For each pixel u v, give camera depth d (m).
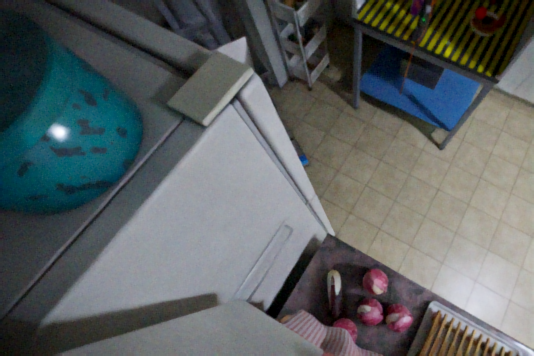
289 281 1.154
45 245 0.241
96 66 0.304
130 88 0.296
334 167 2.149
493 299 1.851
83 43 0.315
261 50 1.993
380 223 2.009
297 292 1.001
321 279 1.017
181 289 0.388
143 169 0.265
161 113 0.286
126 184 0.261
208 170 0.311
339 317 0.976
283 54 2.173
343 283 1.014
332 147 2.206
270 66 2.134
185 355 0.247
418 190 2.097
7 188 0.196
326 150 2.196
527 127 2.295
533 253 1.955
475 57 1.404
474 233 1.995
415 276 1.891
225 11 2.670
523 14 1.508
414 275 1.893
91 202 0.254
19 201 0.212
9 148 0.178
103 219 0.249
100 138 0.229
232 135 0.318
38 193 0.214
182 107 0.277
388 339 0.956
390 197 2.075
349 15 2.465
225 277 0.510
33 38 0.198
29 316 0.222
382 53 2.226
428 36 1.445
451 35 1.450
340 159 2.172
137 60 0.308
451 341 0.912
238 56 1.747
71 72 0.208
